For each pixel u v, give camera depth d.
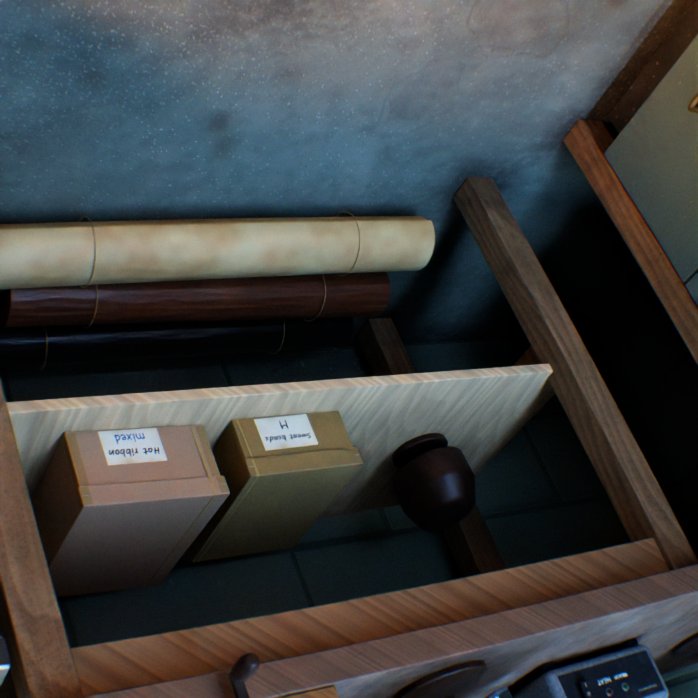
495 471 2.453
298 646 1.395
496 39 1.818
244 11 1.585
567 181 2.248
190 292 1.985
